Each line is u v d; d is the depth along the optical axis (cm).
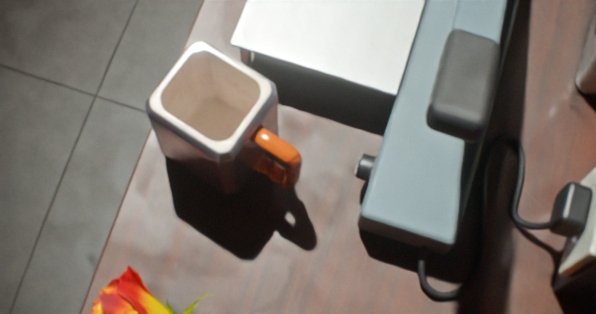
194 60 70.6
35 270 160.7
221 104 78.2
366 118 79.0
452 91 56.3
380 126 78.8
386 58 74.8
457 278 74.6
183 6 177.7
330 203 76.6
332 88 79.8
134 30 176.0
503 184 77.2
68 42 175.1
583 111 79.5
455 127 55.6
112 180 166.3
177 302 73.7
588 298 72.5
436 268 74.9
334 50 75.0
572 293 72.6
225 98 77.6
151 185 76.9
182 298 73.9
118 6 177.6
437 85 56.9
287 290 74.2
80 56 174.1
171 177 77.1
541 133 78.7
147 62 173.8
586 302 74.0
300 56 74.8
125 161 167.5
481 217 75.7
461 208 71.3
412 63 75.1
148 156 77.7
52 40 175.2
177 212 76.2
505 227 76.0
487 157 77.4
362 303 73.9
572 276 69.0
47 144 168.4
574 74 80.6
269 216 76.1
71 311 158.5
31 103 171.0
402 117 73.6
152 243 75.3
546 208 76.6
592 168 77.8
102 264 74.6
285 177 71.8
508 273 74.8
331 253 75.2
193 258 74.9
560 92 80.0
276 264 74.9
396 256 75.2
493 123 79.0
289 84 79.9
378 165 72.4
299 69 80.4
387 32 75.6
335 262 75.0
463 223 76.1
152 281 74.3
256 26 75.6
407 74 74.9
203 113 78.0
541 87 80.1
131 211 76.1
